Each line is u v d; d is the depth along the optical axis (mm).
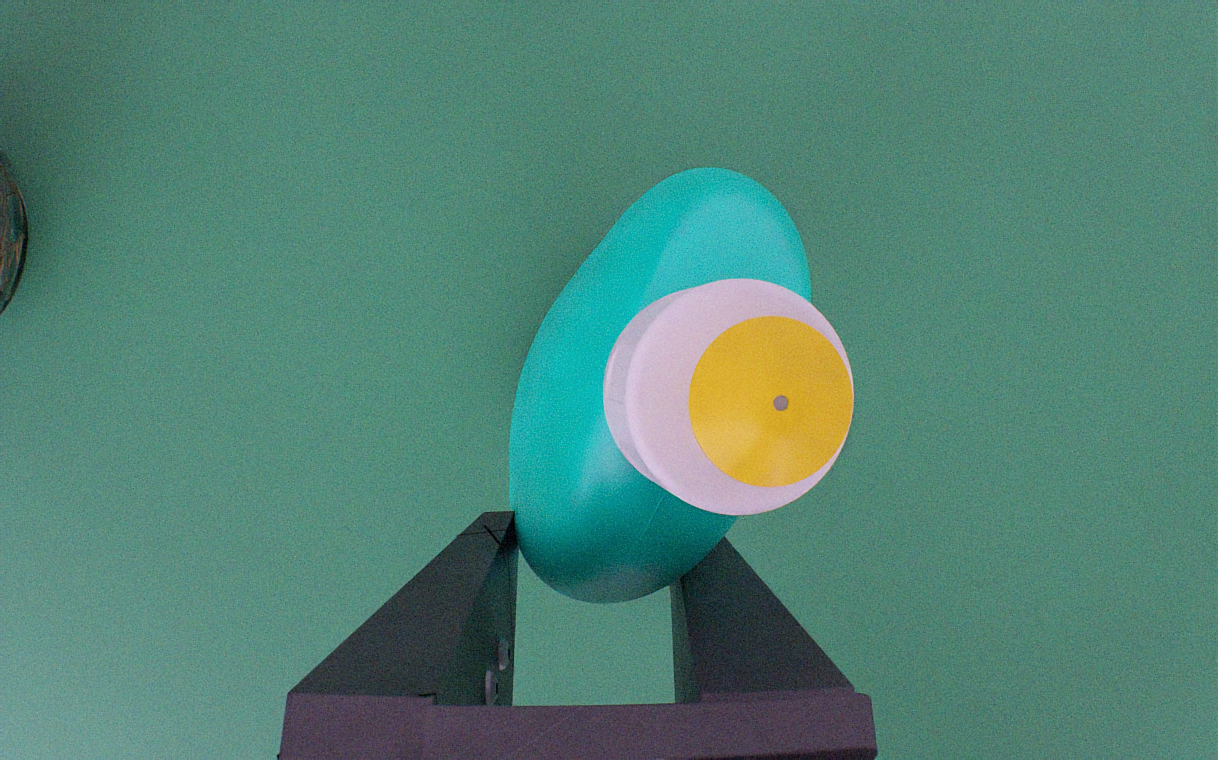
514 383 346
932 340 363
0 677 324
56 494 328
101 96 328
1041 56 367
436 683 124
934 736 365
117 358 330
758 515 356
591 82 348
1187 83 377
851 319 359
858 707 112
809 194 357
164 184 332
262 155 336
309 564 339
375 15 339
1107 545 373
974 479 365
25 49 323
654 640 352
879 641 362
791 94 356
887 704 363
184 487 334
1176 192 376
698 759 109
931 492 363
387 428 342
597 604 350
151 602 332
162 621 333
